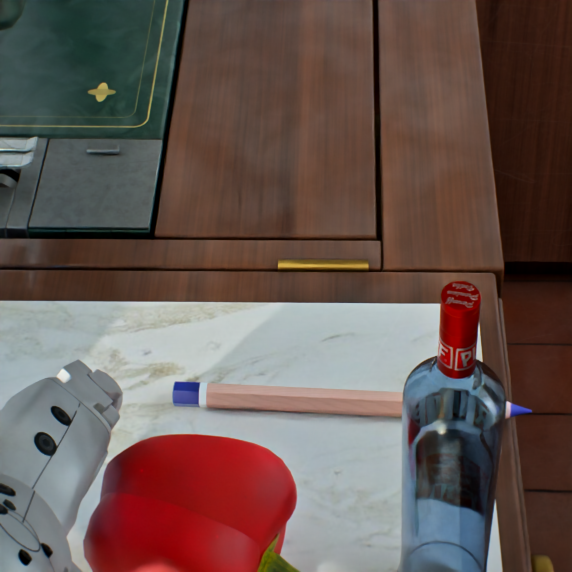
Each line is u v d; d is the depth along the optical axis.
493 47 1.610
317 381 0.679
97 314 0.716
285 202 0.776
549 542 1.572
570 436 1.679
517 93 1.646
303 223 0.763
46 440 0.447
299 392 0.660
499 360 0.687
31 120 0.831
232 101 0.843
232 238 0.759
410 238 0.752
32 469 0.436
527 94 1.646
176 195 0.783
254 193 0.782
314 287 0.727
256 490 0.541
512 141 1.687
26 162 0.781
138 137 0.819
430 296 0.720
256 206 0.774
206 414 0.666
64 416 0.464
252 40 0.888
